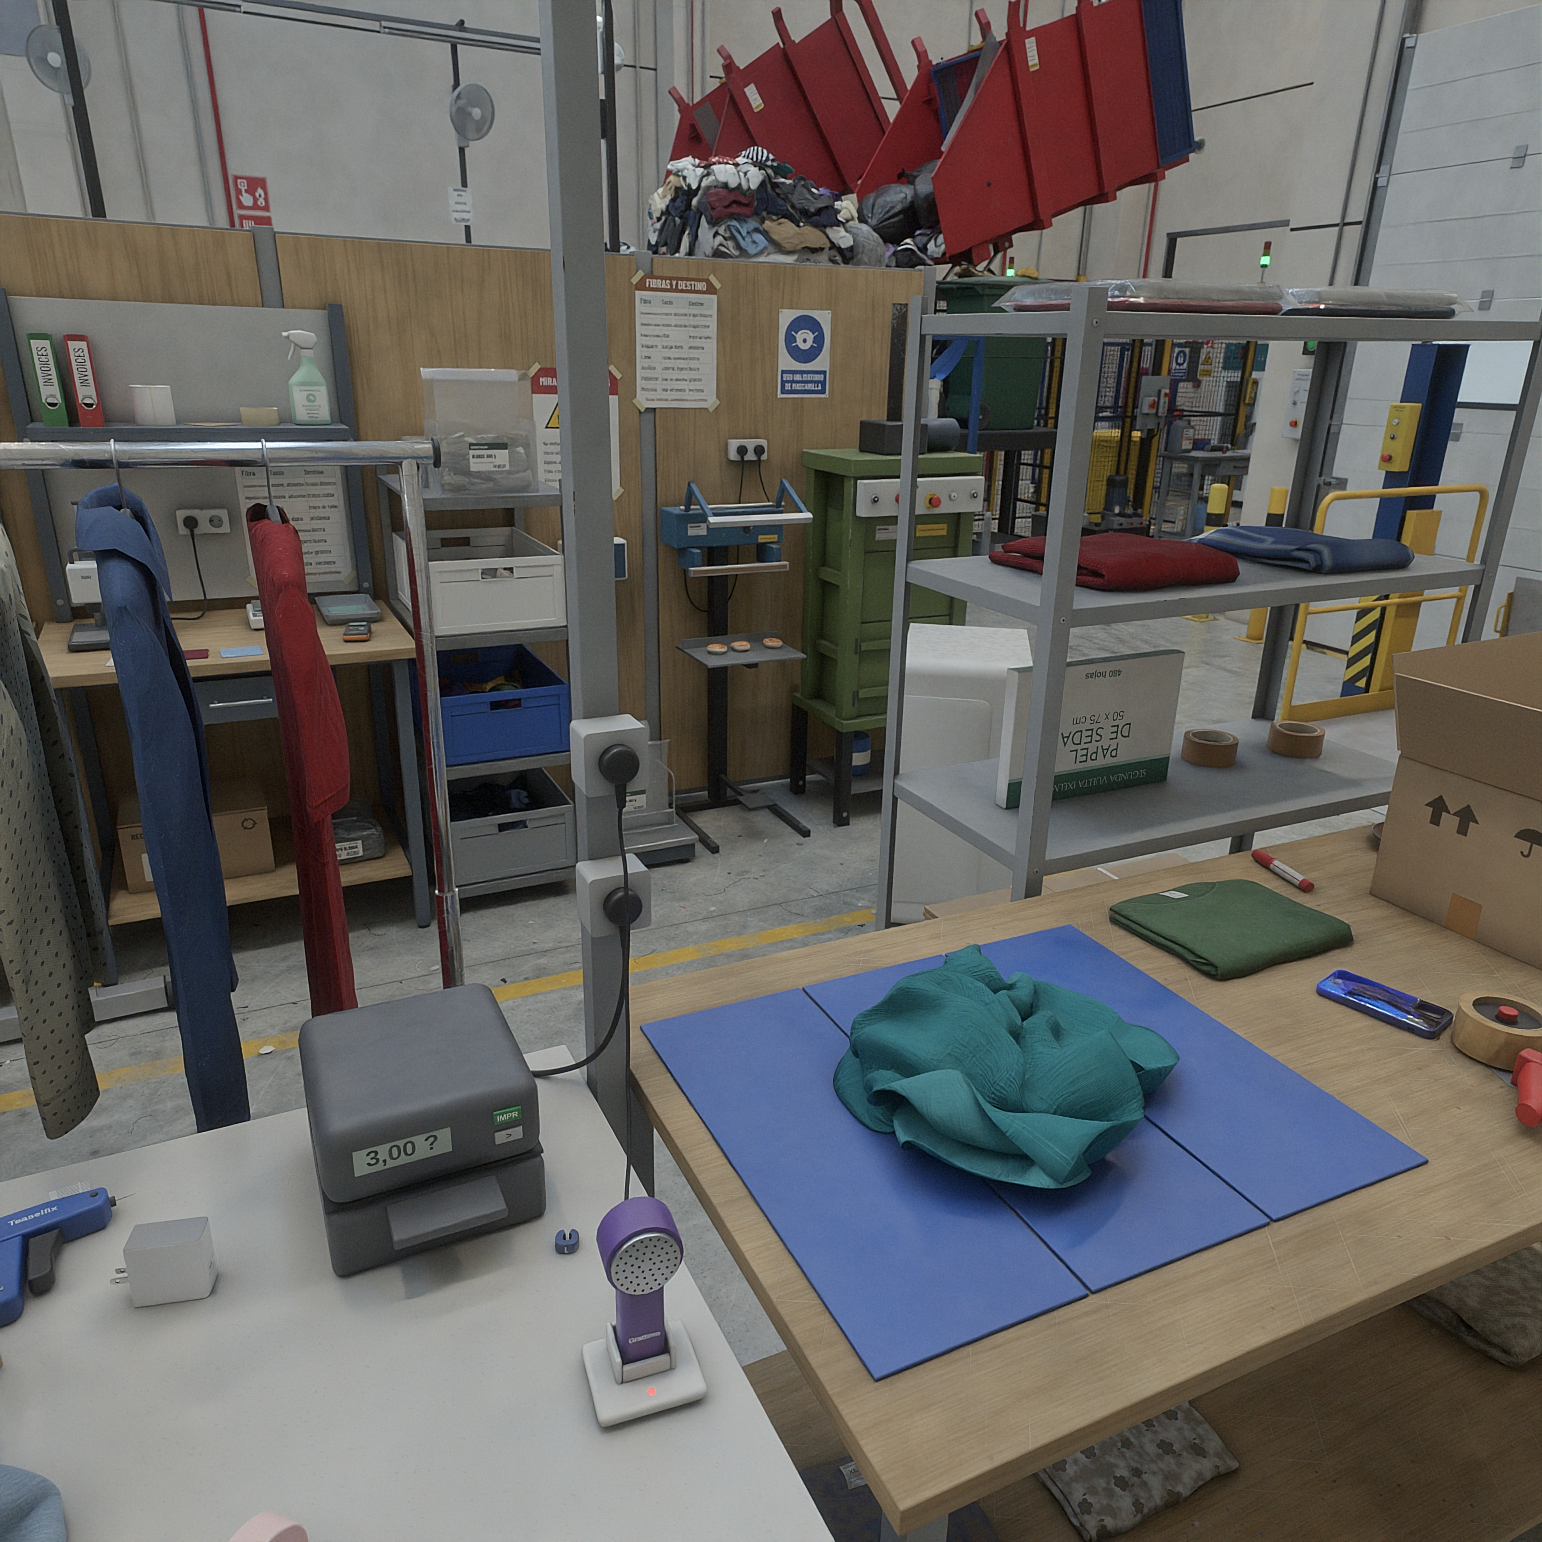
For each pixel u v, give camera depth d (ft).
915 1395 3.214
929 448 14.028
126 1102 9.152
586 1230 3.772
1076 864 6.322
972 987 4.523
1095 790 7.150
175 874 3.966
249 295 11.357
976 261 29.802
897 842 11.657
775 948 11.619
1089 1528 5.134
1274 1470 5.480
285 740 4.744
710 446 13.848
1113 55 29.585
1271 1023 5.023
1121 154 30.567
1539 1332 6.088
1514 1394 5.926
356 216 38.881
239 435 10.991
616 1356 3.150
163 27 35.295
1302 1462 5.524
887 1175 4.022
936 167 28.457
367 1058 3.739
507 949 11.500
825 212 27.261
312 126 37.606
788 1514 2.888
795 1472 2.992
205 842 4.210
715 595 14.091
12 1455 3.024
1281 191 43.923
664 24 40.360
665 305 13.096
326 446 4.545
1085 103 29.661
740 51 42.520
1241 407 34.284
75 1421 3.113
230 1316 3.434
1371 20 21.737
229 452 4.402
